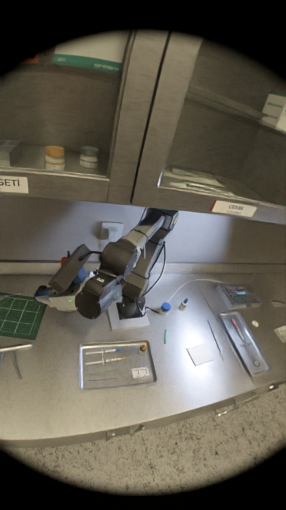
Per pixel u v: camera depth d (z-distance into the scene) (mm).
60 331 689
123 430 877
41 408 503
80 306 377
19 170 312
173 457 1115
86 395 558
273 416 1407
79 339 684
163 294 933
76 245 826
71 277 401
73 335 690
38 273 848
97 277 378
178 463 1091
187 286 1011
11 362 571
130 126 306
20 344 602
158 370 663
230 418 1361
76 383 576
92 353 656
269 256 1202
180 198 416
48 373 578
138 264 685
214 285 1064
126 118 297
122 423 523
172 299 922
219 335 826
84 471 964
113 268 392
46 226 737
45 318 712
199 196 424
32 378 555
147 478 997
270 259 1227
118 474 989
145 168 358
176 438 1207
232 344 805
